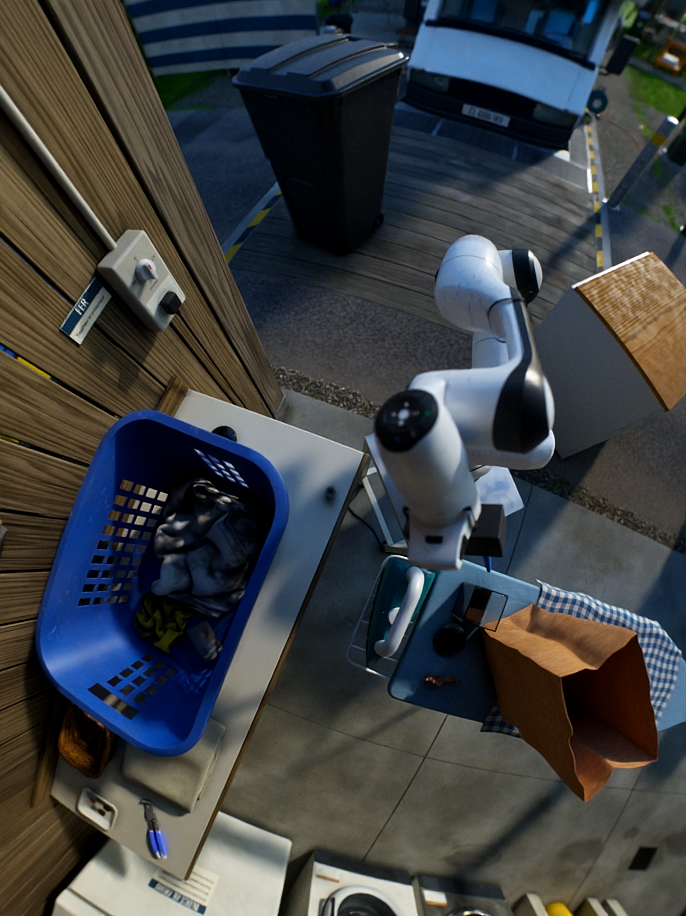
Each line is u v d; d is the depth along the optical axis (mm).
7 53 155
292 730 1438
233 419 817
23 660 512
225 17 2140
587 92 1816
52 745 605
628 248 2027
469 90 2110
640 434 1689
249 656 703
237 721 669
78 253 385
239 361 1080
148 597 703
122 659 602
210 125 2554
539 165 2297
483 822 1265
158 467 676
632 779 1239
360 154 1281
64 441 519
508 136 2393
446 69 2009
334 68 834
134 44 249
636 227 2095
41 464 480
